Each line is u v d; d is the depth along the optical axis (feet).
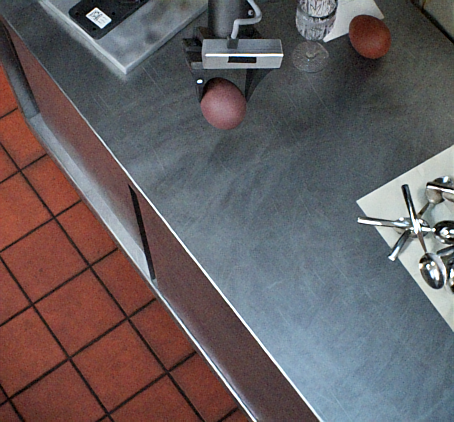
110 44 4.567
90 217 7.287
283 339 3.992
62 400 6.685
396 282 4.099
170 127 4.432
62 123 6.240
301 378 3.921
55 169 7.465
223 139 4.403
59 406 6.667
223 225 4.217
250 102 4.488
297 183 4.304
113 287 7.042
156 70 4.566
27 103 6.864
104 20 4.586
